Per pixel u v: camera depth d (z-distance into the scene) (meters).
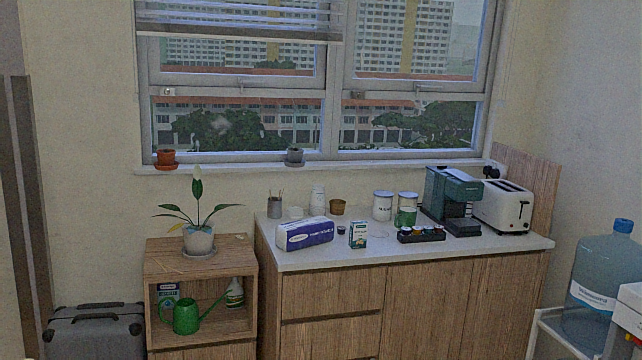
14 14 1.735
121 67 1.936
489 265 2.065
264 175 2.234
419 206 2.457
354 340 1.978
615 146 2.072
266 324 2.058
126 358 2.003
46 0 1.801
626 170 2.025
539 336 2.545
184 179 2.136
